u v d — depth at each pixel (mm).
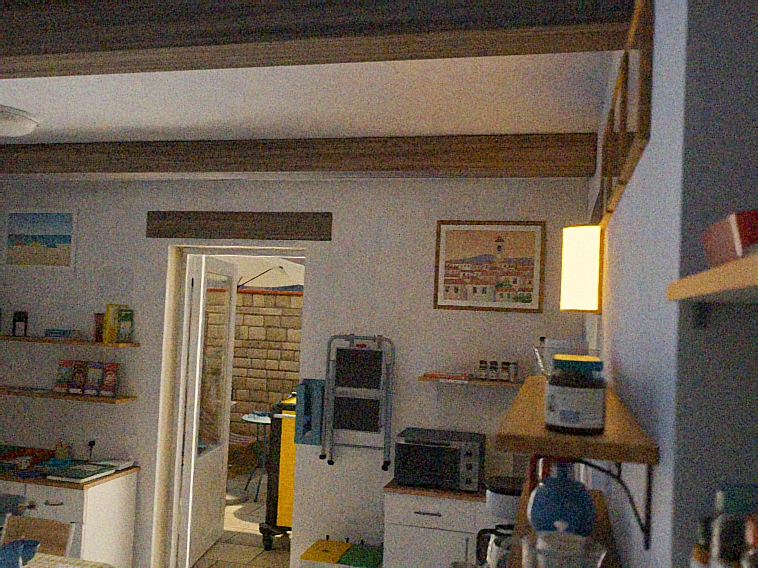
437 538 3568
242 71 2344
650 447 884
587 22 1476
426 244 4064
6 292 4760
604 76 2237
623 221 1530
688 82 799
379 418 3942
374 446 4083
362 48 1669
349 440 4121
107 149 3455
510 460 3890
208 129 3130
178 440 4587
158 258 4488
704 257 786
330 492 4134
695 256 788
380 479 4065
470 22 1532
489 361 3944
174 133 3231
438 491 3605
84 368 4464
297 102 2664
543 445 916
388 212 4129
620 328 1511
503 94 2460
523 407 1219
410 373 4051
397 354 4075
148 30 1729
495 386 3929
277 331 7958
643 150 1174
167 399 4522
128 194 4564
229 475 7456
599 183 2610
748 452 765
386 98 2566
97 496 4037
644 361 1075
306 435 4082
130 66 1870
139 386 4478
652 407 968
